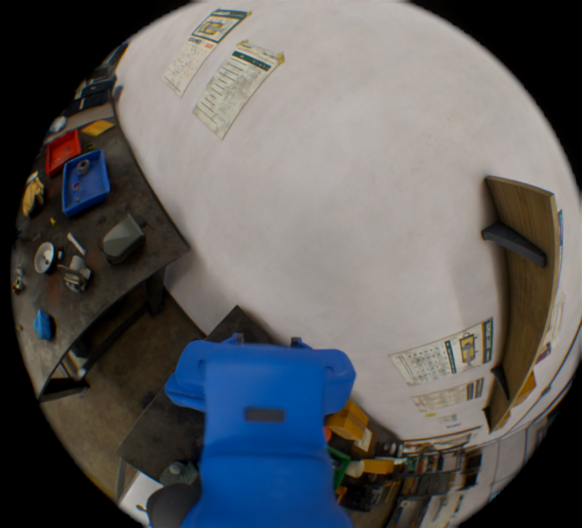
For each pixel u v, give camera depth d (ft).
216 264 2.248
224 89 0.945
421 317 1.478
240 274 2.148
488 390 1.510
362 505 1.287
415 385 2.061
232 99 1.003
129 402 1.997
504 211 0.599
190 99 1.058
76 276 0.727
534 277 0.419
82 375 1.146
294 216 1.472
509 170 0.487
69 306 0.640
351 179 1.138
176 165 1.616
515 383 0.660
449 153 0.728
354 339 1.986
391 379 2.168
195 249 2.282
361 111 0.828
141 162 1.817
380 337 1.816
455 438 2.873
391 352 1.876
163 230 1.813
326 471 0.192
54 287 0.489
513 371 0.772
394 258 1.318
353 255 1.454
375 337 1.844
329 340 2.165
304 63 0.688
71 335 0.578
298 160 1.196
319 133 1.025
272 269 1.892
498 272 0.905
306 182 1.274
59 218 0.559
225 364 0.238
